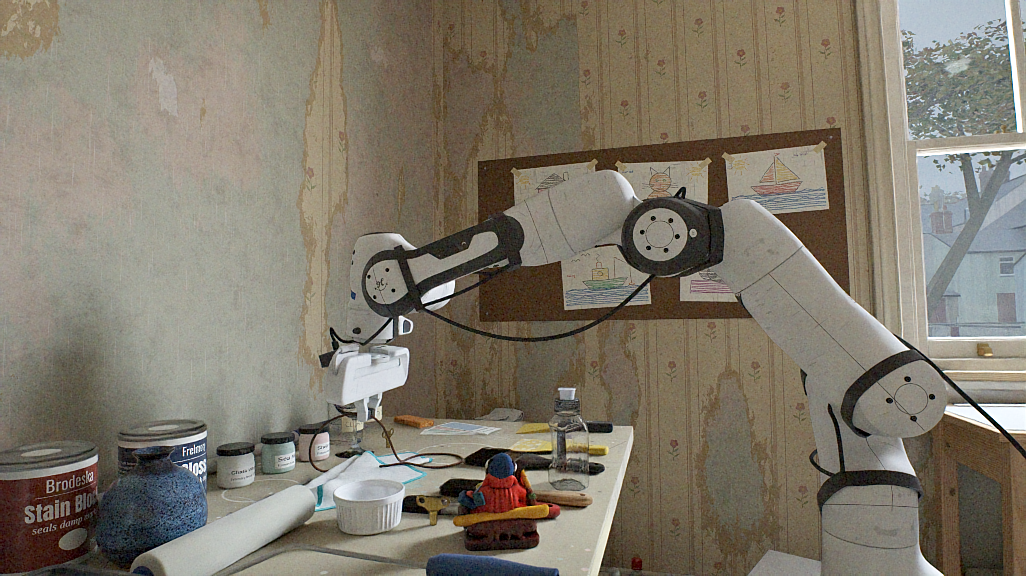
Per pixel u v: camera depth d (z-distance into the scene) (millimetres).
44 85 735
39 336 723
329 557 598
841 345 651
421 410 1871
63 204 759
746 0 1843
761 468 1759
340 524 672
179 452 686
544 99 2027
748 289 717
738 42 1844
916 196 1781
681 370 1844
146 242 886
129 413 847
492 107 2083
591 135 1971
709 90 1863
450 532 667
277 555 603
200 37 1002
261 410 1132
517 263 782
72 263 769
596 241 799
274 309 1181
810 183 1754
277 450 927
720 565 1778
